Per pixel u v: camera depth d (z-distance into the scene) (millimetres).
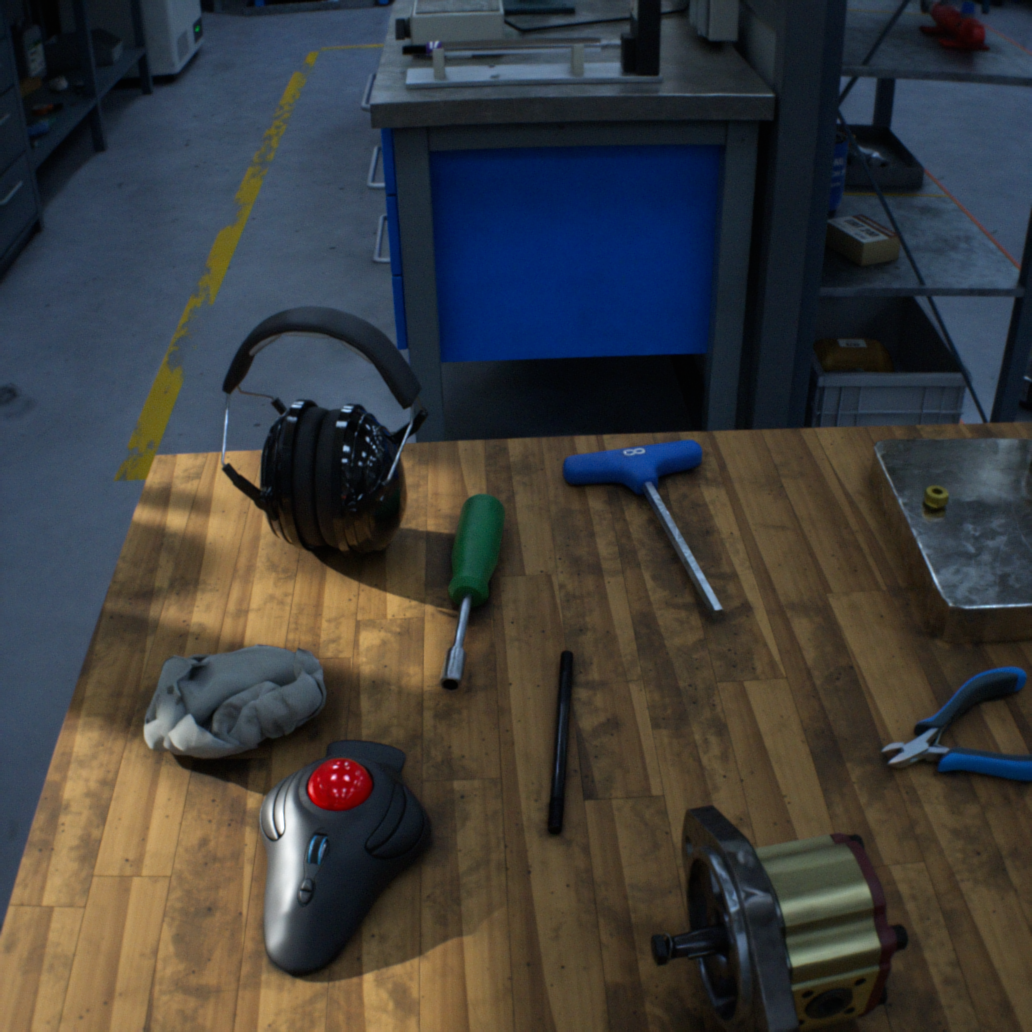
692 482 893
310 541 802
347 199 3797
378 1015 536
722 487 887
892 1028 520
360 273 3308
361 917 575
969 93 4930
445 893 595
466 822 633
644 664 732
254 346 742
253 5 6584
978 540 825
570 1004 540
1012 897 577
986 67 1728
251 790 652
